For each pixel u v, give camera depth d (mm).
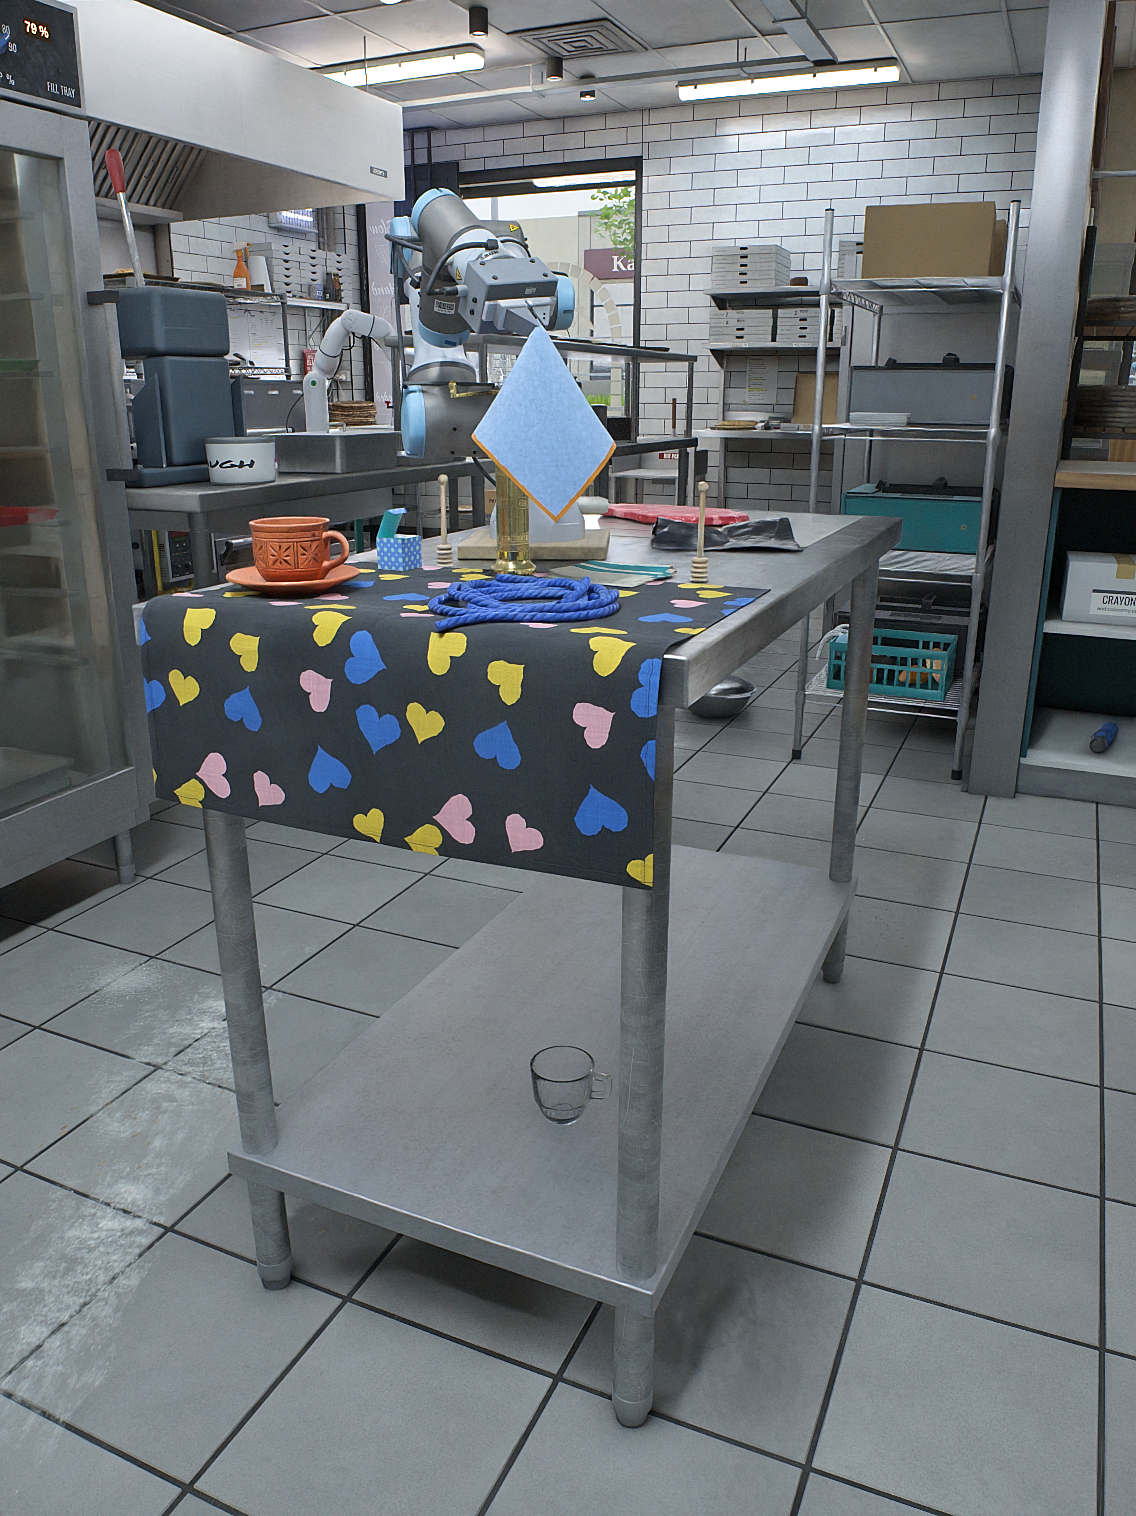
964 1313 1380
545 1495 1146
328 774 1063
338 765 1055
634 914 1018
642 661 905
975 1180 1621
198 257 6872
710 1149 1357
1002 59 5857
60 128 2063
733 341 6798
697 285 7219
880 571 4255
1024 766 3199
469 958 1821
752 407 7306
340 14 5203
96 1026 2021
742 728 3843
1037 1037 1986
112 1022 2034
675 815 3050
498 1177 1308
